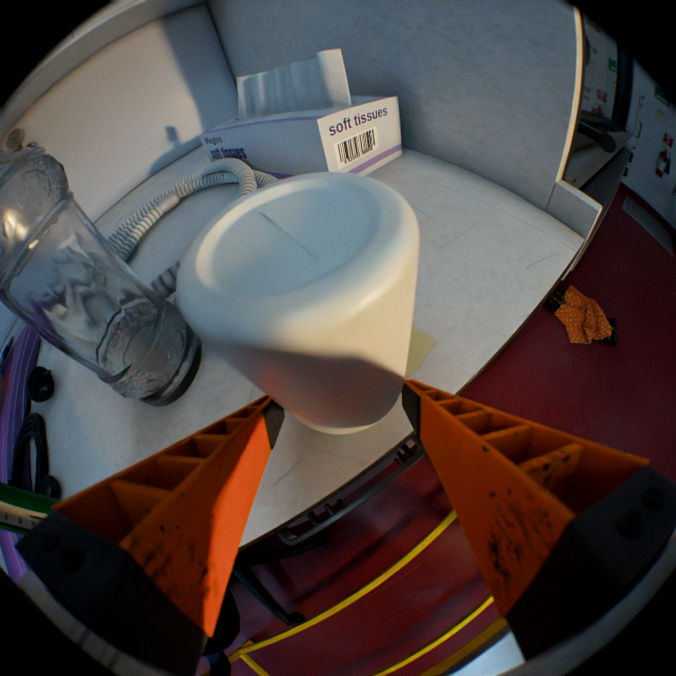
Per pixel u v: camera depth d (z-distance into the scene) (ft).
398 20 0.346
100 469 0.372
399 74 0.551
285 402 0.193
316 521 1.178
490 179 0.628
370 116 0.567
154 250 0.739
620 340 2.920
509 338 0.382
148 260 0.714
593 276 3.654
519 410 2.911
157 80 0.928
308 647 1.758
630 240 3.962
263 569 2.438
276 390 0.166
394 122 0.646
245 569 2.174
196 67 1.027
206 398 0.418
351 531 2.597
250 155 0.727
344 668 1.510
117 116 0.947
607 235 4.153
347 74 0.692
